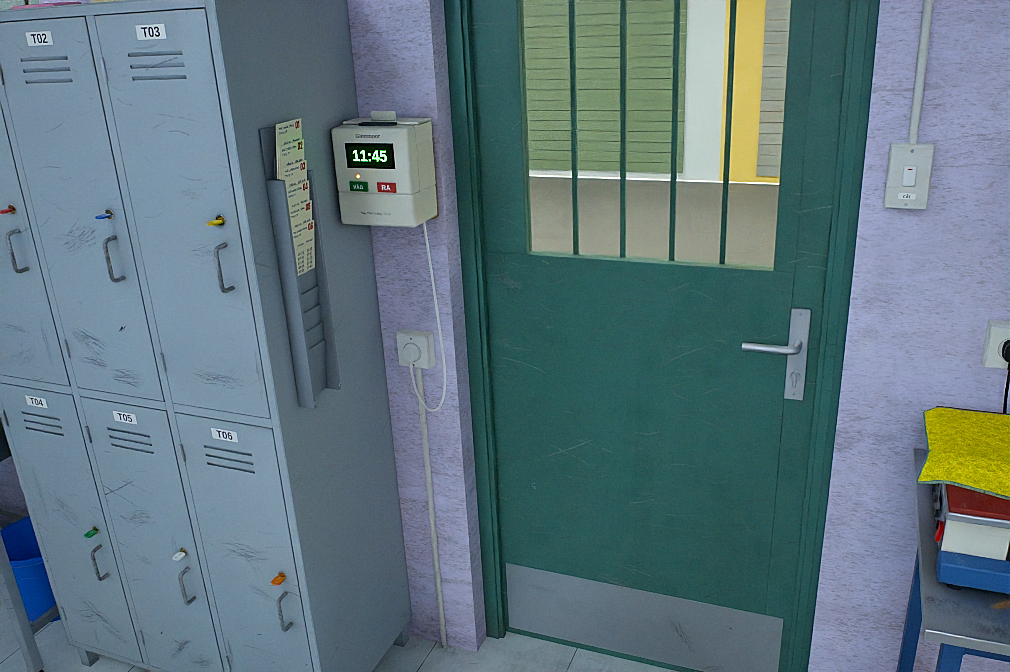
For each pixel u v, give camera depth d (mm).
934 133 1581
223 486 1984
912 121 1573
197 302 1806
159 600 2241
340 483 2098
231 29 1579
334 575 2113
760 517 2117
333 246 1968
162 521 2116
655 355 2066
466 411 2264
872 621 1993
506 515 2413
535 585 2464
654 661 2405
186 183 1702
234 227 1696
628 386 2123
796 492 2057
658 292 2005
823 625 2046
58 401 2101
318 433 1986
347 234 2017
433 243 2068
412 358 2138
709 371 2029
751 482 2092
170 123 1663
